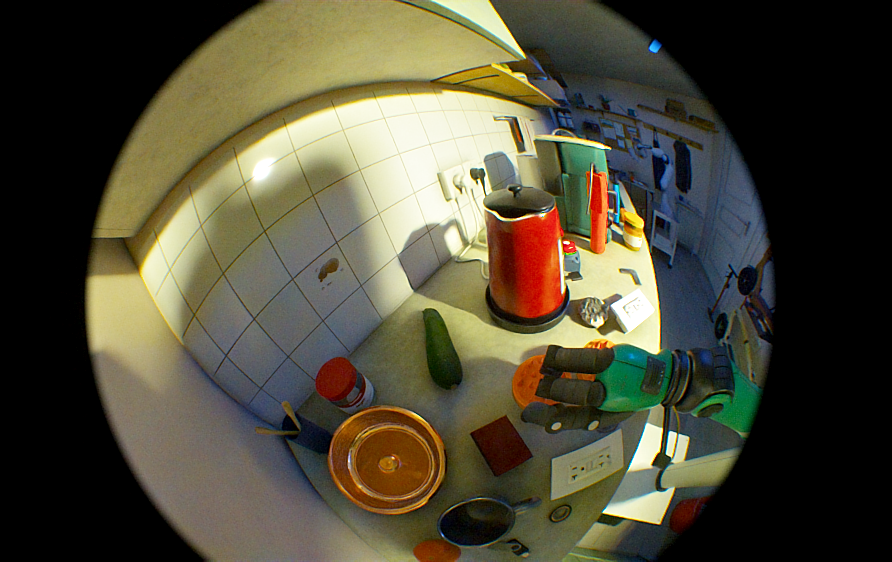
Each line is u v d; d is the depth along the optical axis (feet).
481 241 2.140
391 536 0.488
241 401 0.909
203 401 0.462
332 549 0.259
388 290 1.674
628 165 4.266
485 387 1.089
